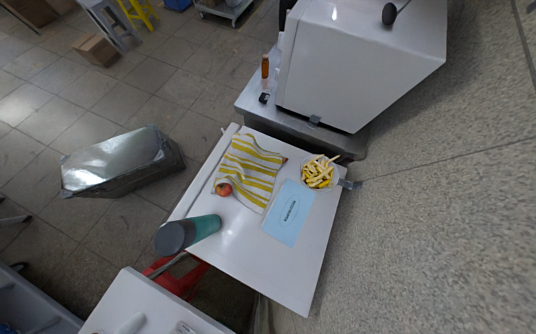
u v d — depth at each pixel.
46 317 0.871
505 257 0.151
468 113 0.244
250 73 1.840
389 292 0.241
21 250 1.124
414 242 0.238
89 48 1.624
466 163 0.217
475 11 0.319
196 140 1.490
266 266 0.404
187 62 1.887
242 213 0.452
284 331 0.507
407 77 0.284
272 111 0.530
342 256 0.389
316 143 0.526
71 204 1.249
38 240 1.150
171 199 1.280
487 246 0.165
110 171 1.001
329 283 0.392
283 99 0.482
